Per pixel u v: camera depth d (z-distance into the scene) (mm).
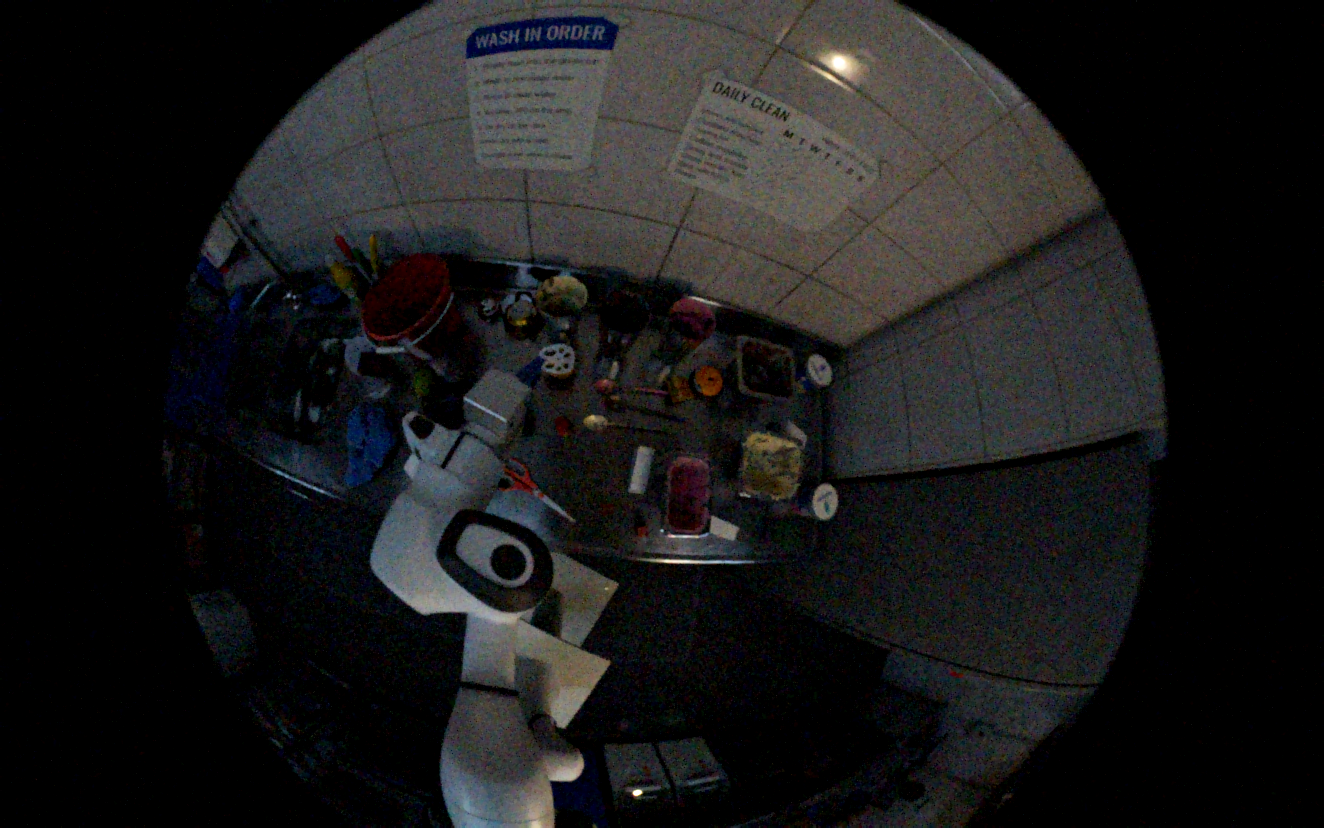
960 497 437
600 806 663
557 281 555
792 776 982
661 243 546
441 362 611
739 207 428
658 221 486
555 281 552
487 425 297
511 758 136
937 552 462
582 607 1396
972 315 403
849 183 313
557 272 630
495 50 102
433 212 401
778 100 206
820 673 1704
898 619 502
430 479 232
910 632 455
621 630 1436
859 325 696
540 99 215
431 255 467
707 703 1466
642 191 415
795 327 779
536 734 398
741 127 267
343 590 983
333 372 611
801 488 784
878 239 407
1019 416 305
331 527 1033
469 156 293
